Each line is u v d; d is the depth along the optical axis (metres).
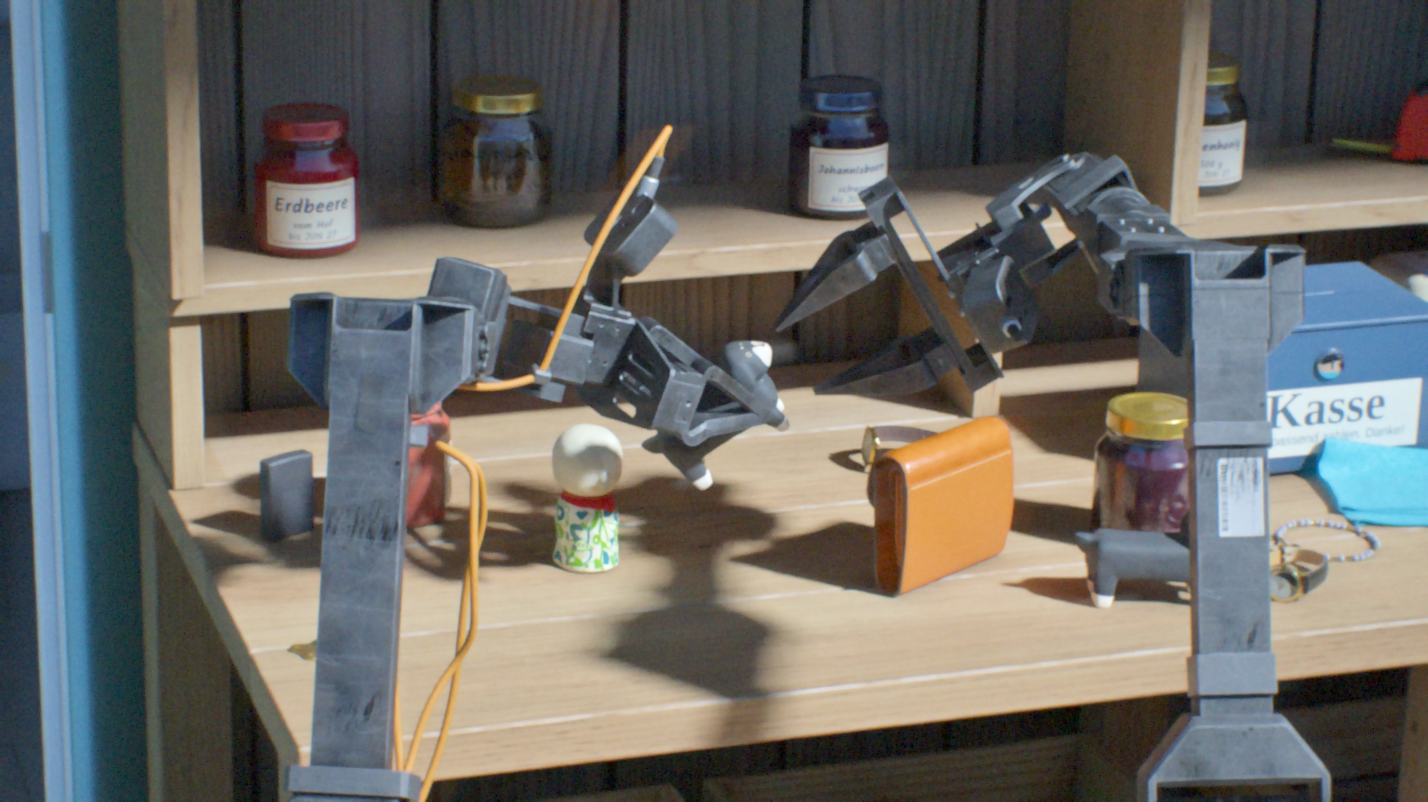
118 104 2.485
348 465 1.793
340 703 1.785
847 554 2.339
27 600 4.565
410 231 2.505
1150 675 2.199
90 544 2.585
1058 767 2.815
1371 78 2.824
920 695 2.150
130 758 2.650
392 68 2.558
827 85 2.552
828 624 2.222
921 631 2.215
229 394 2.599
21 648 4.415
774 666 2.157
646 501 2.425
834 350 2.747
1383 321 2.482
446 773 2.063
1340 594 2.291
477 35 2.571
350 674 1.786
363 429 1.793
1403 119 2.732
